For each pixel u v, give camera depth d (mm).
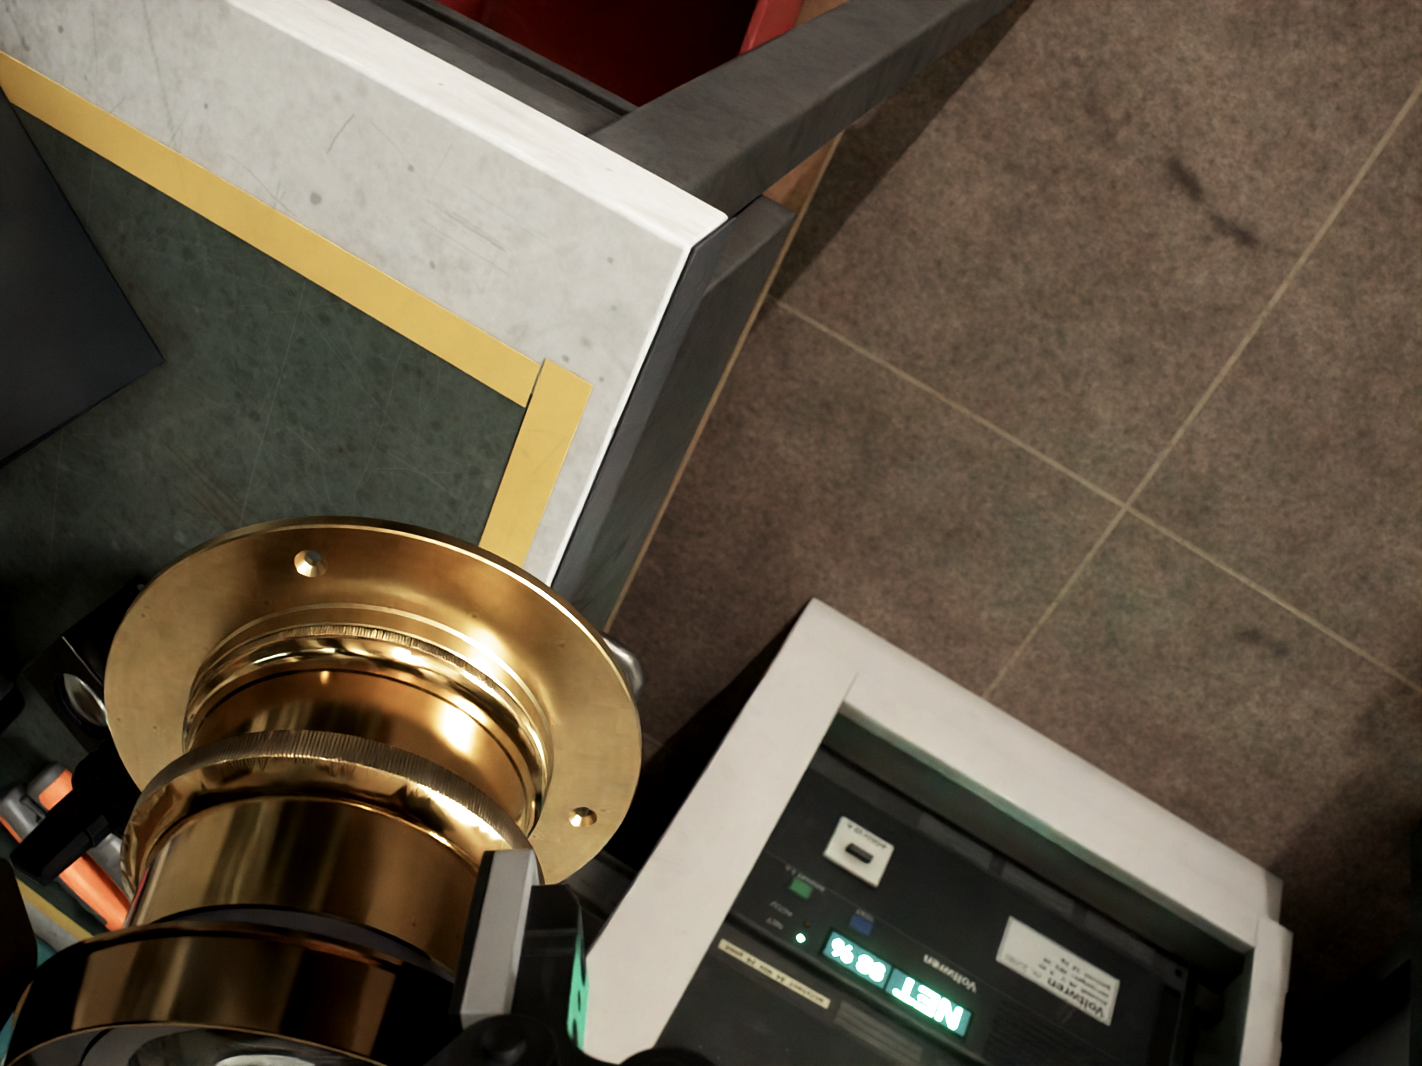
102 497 472
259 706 224
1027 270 1170
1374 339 1074
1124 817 1362
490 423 383
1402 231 1022
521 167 337
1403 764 1257
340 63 342
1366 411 1107
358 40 351
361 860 199
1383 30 953
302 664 230
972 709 1399
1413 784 1263
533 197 340
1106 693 1355
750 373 1334
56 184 400
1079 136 1092
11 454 374
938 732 1309
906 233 1197
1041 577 1319
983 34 1081
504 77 398
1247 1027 1166
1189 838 1375
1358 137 1001
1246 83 1016
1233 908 1276
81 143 391
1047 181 1123
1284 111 1015
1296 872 1370
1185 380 1161
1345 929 1381
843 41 528
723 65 460
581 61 1046
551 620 241
